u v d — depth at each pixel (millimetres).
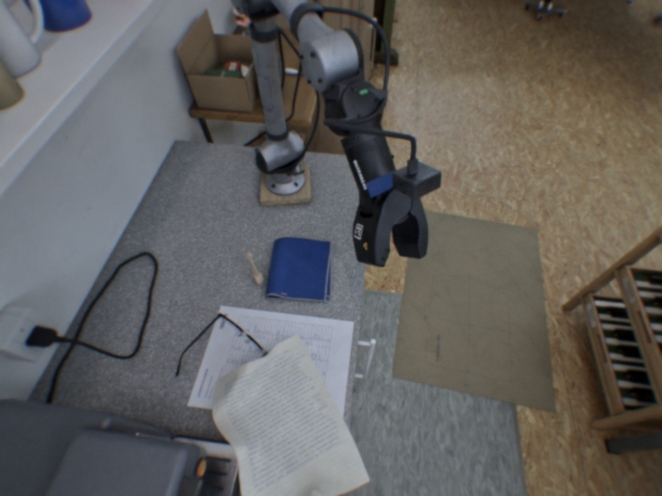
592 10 3485
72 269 760
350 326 764
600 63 2970
